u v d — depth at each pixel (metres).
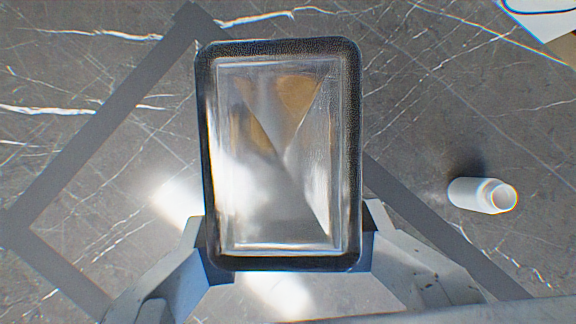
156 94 0.455
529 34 0.480
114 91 0.453
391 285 0.090
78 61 0.452
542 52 0.480
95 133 0.450
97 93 0.452
